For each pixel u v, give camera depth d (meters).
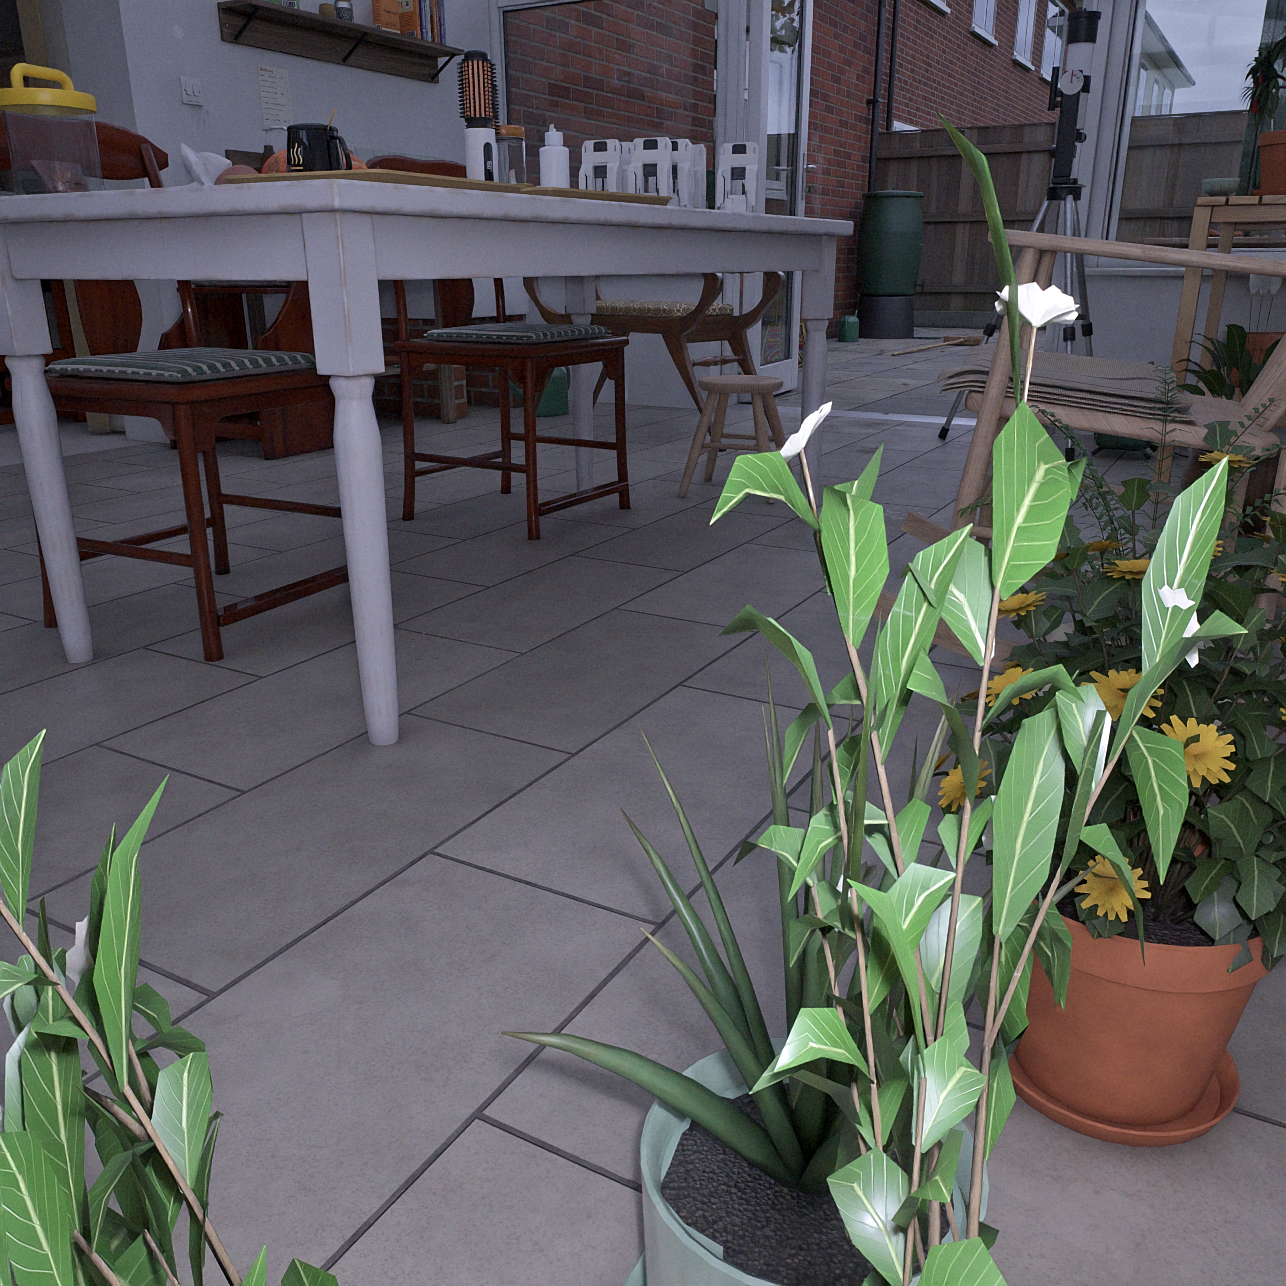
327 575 2.073
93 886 0.183
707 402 3.063
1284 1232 0.757
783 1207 0.600
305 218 1.304
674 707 1.653
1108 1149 0.828
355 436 1.376
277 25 4.103
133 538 2.147
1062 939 0.195
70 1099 0.158
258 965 1.049
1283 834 0.773
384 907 1.143
